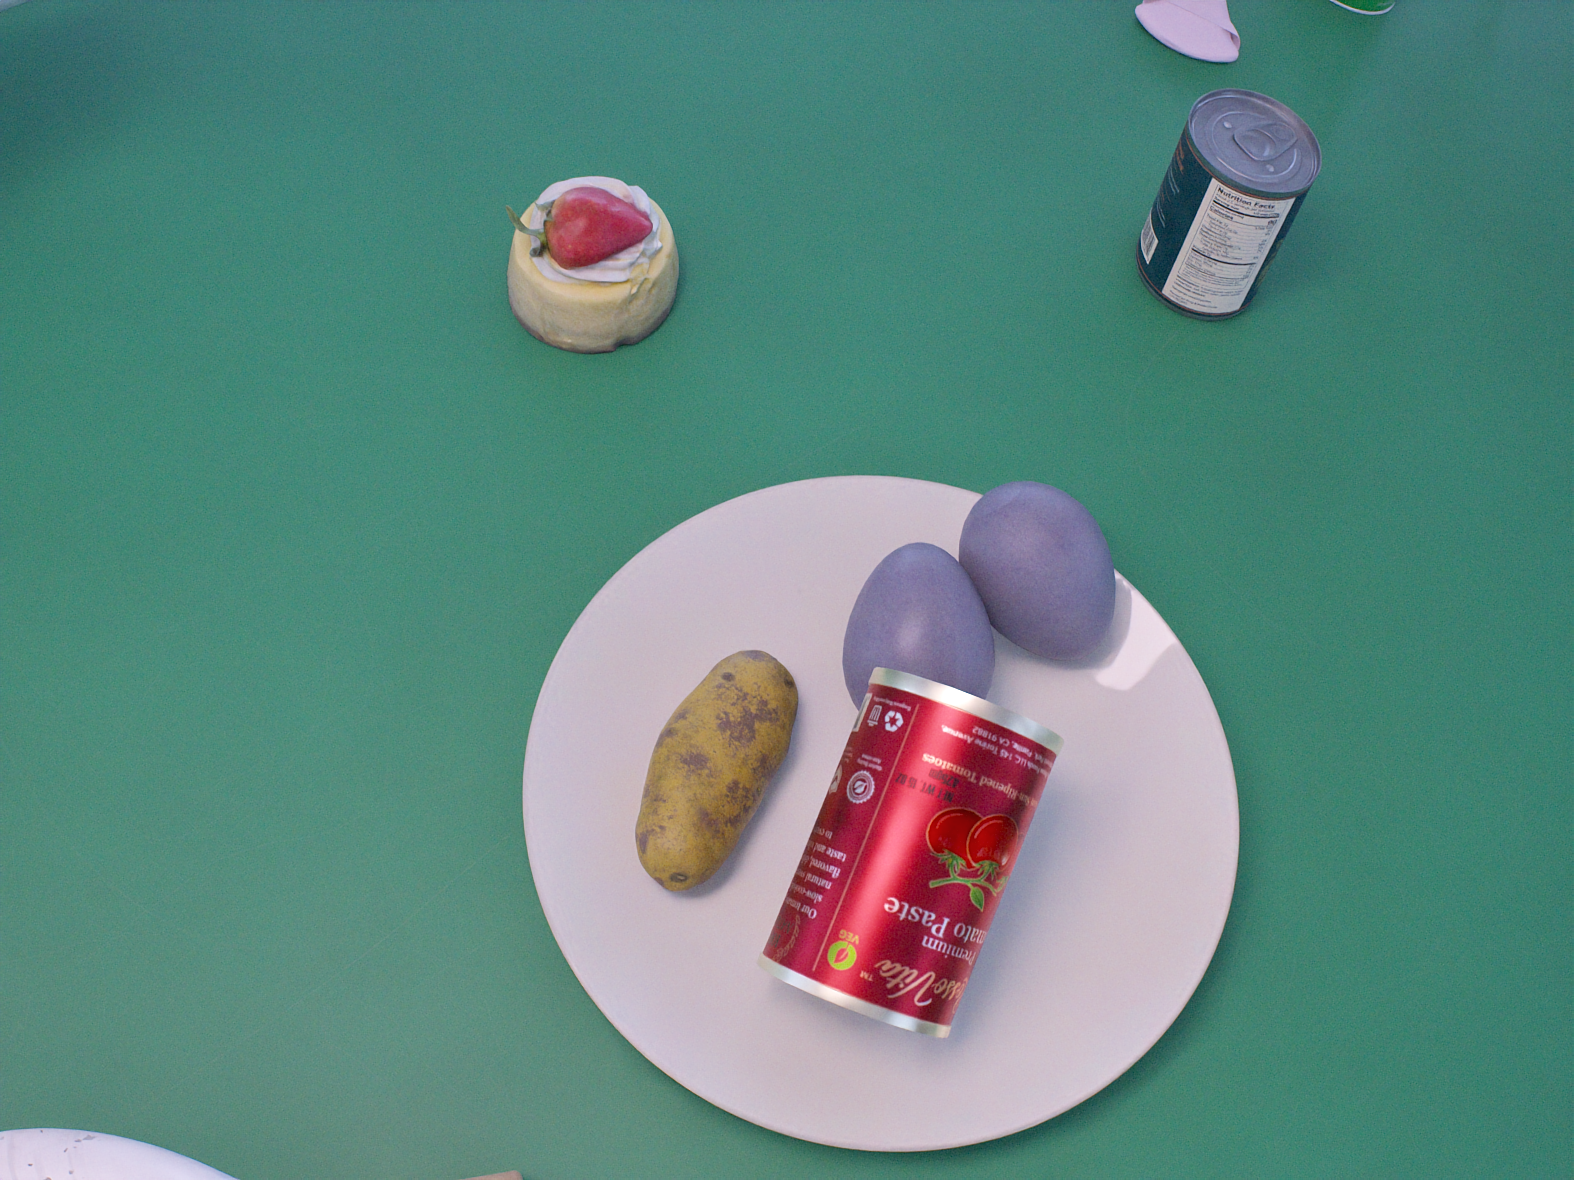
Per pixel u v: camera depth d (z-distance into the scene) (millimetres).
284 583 663
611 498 701
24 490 670
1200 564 718
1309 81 893
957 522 685
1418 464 761
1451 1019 620
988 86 854
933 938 532
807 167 809
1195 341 781
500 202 777
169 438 692
